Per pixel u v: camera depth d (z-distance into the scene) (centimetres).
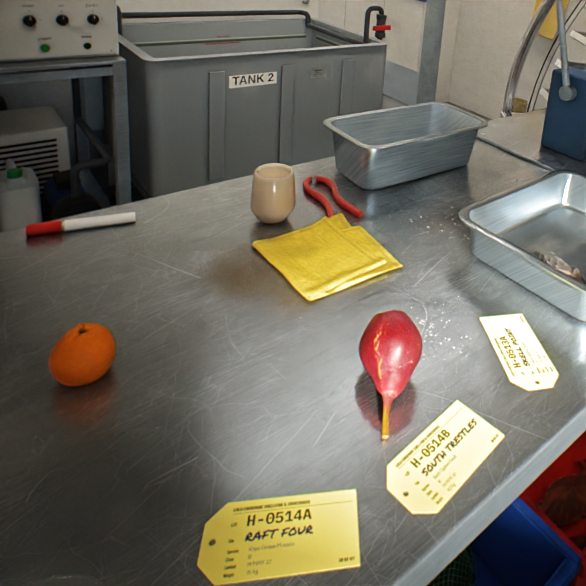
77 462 47.8
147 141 203.1
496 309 73.5
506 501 51.3
